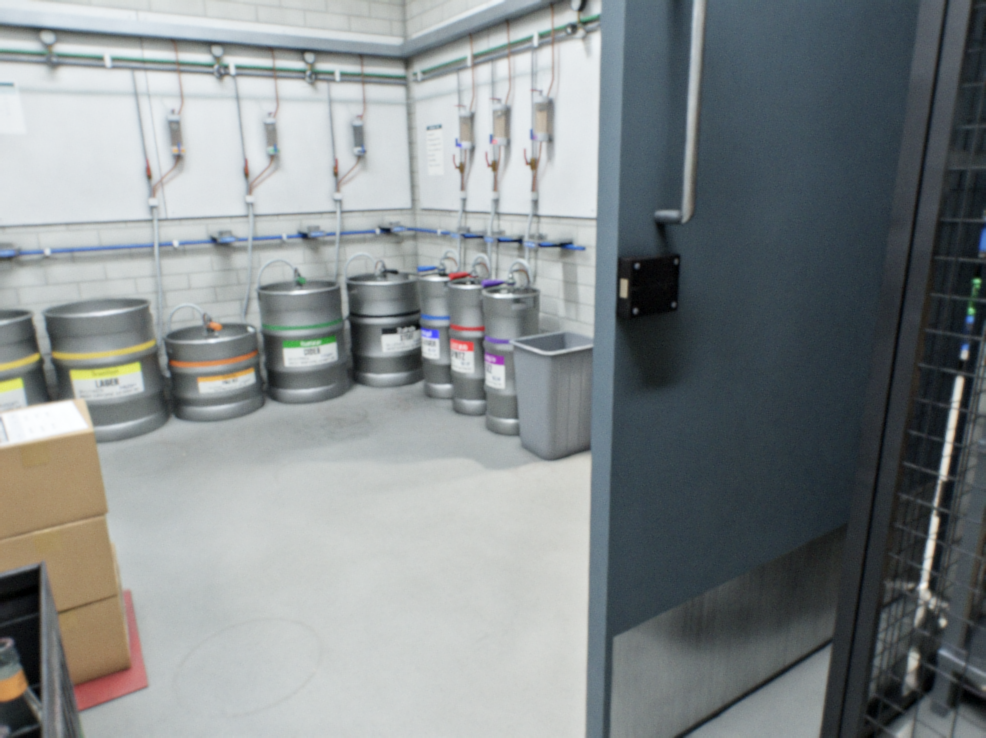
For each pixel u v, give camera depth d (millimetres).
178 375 2906
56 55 2719
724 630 1227
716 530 1147
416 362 3427
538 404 2422
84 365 2629
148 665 1451
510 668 1420
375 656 1465
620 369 939
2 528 1254
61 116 2771
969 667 1203
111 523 2067
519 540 1922
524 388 2480
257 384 3059
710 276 998
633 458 994
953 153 867
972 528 1171
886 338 958
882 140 1160
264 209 3281
